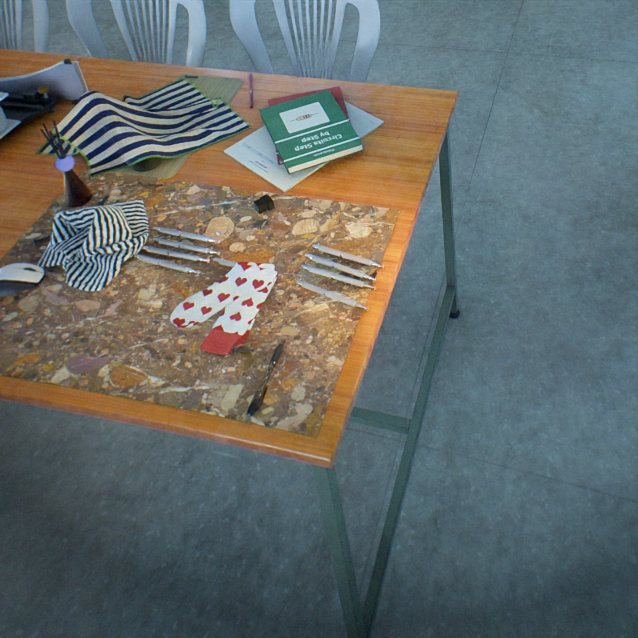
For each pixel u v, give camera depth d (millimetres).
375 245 1485
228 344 1328
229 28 3791
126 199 1661
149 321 1392
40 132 1891
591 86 3140
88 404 1276
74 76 1943
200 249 1508
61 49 3756
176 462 2012
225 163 1730
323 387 1252
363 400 2092
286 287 1422
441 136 1739
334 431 1193
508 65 3316
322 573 1778
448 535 1814
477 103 3113
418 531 1826
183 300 1422
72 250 1500
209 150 1774
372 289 1402
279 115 1800
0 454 2089
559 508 1842
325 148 1685
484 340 2207
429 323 2268
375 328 1334
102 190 1693
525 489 1879
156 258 1513
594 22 3537
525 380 2100
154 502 1940
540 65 3294
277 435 1197
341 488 1916
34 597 1813
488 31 3557
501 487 1887
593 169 2740
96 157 1771
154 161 1726
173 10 2383
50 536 1909
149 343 1355
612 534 1794
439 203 2664
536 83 3190
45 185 1727
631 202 2596
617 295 2298
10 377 1334
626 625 1664
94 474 2013
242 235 1540
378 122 1794
